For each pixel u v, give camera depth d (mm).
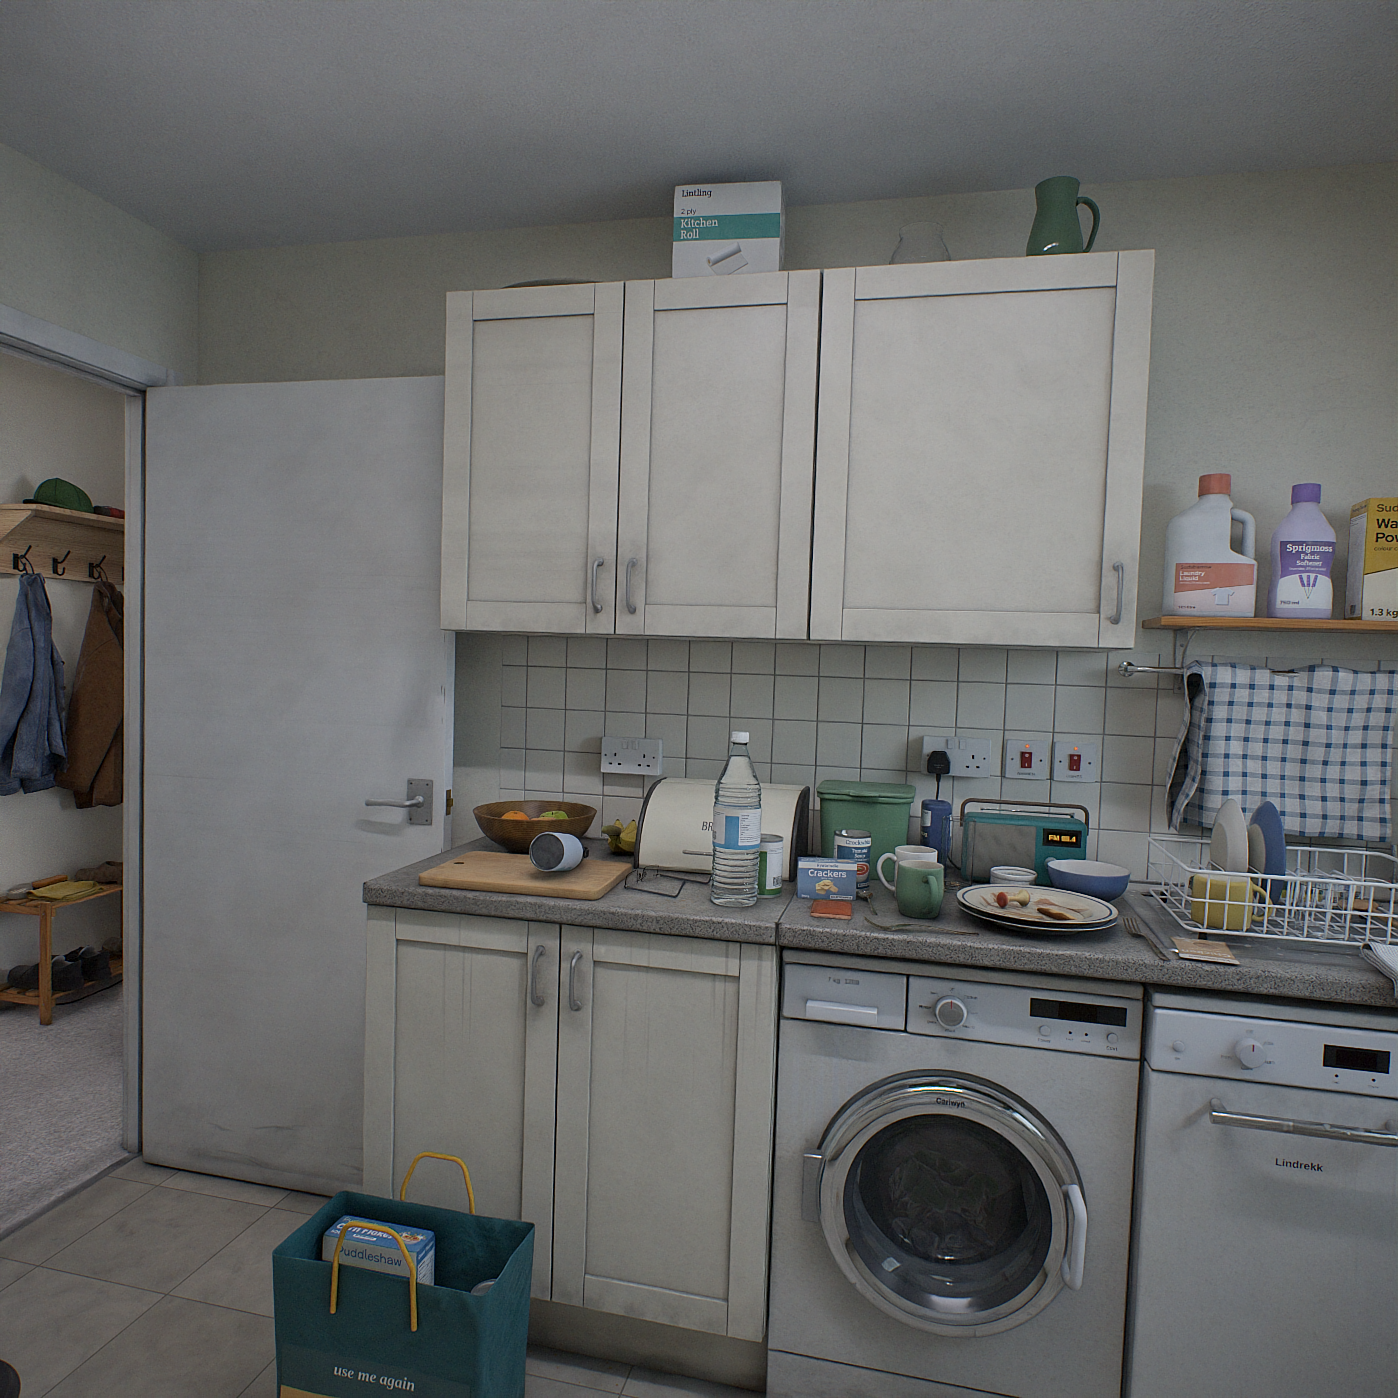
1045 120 1800
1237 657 1999
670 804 2062
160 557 2394
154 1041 2454
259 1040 2381
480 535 2044
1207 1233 1516
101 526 3764
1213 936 1658
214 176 2120
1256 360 1969
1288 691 1918
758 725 2240
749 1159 1683
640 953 1715
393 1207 1788
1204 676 1947
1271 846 1690
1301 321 1947
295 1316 1615
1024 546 1791
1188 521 1893
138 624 2462
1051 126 1819
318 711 2306
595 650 2326
